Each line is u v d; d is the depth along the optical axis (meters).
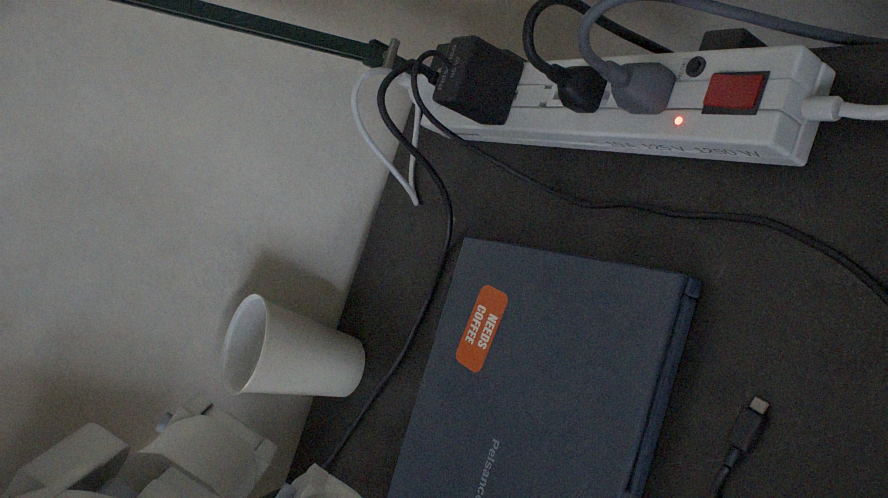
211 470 0.081
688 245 0.445
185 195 0.677
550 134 0.523
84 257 0.641
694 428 0.410
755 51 0.401
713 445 0.398
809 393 0.366
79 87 0.618
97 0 0.614
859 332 0.355
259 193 0.713
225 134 0.687
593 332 0.457
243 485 0.091
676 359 0.422
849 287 0.364
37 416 0.643
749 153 0.406
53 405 0.648
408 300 0.666
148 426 0.694
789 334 0.382
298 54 0.710
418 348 0.634
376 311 0.703
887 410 0.336
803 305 0.380
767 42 0.918
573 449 0.445
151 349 0.684
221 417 0.107
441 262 0.634
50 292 0.632
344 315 0.749
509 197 0.592
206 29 0.663
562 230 0.534
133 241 0.660
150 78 0.645
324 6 0.715
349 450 0.675
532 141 0.568
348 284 0.778
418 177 0.709
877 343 0.347
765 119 0.385
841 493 0.342
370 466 0.643
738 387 0.396
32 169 0.610
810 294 0.379
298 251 0.743
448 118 0.626
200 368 0.711
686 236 0.448
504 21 0.825
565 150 0.555
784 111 0.382
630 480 0.417
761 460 0.375
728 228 0.427
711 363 0.412
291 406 0.767
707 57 0.426
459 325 0.564
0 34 0.583
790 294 0.387
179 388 0.703
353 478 0.658
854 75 0.392
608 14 0.902
